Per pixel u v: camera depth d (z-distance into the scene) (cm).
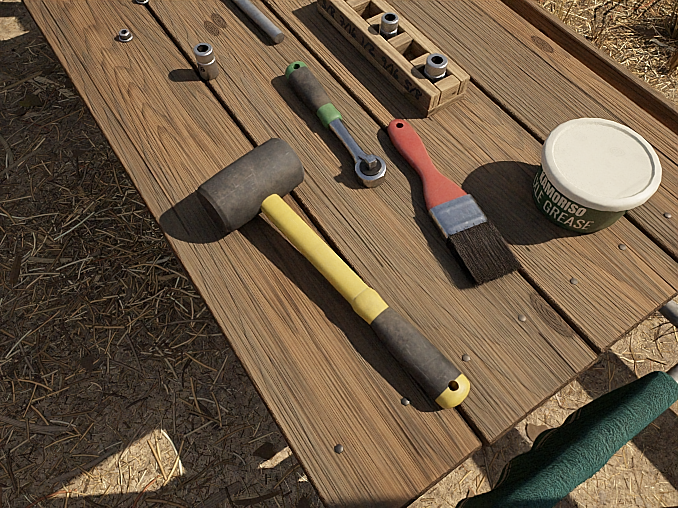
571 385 131.9
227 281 50.1
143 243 151.5
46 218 155.5
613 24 201.4
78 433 125.2
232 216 49.1
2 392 130.0
